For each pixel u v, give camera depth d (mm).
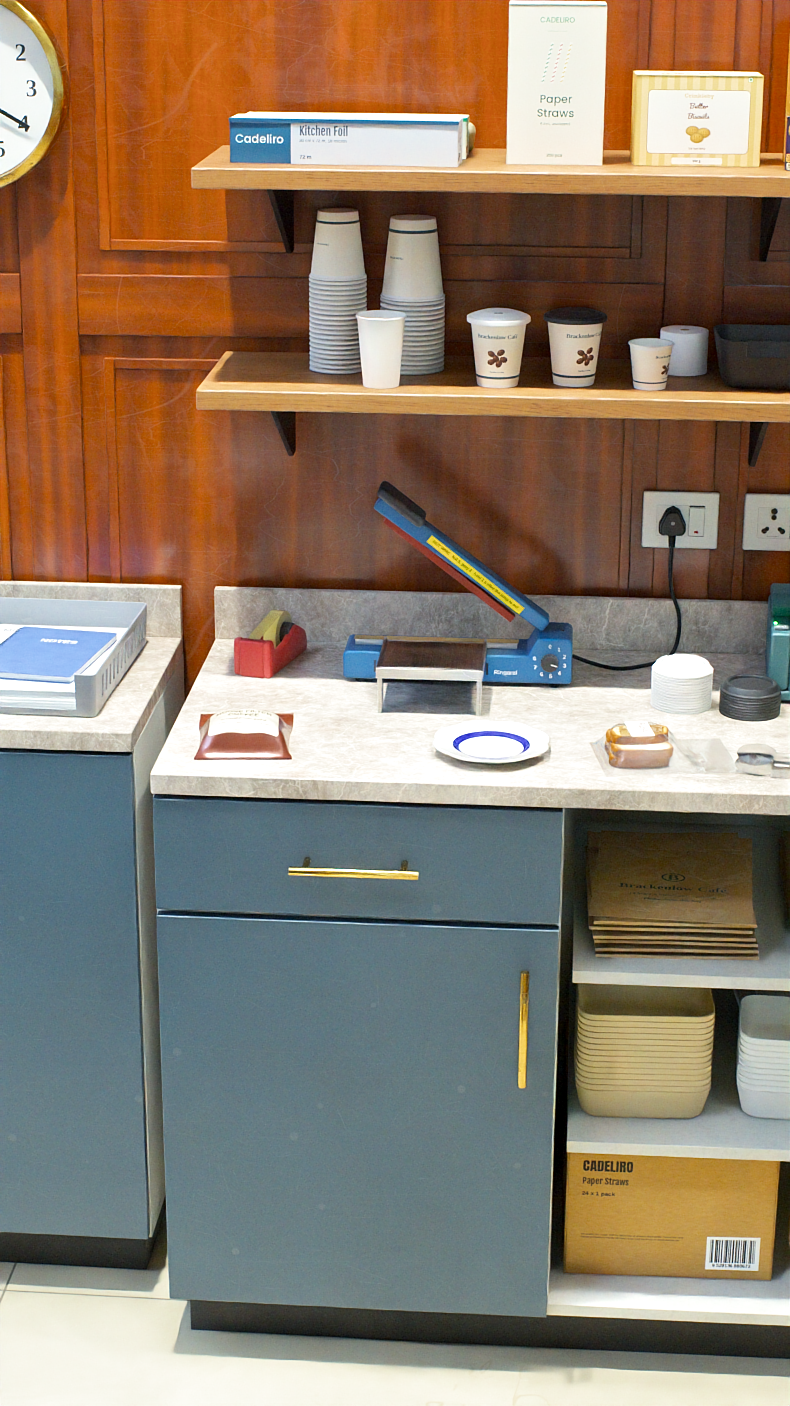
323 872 3050
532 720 3265
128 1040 3375
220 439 3541
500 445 3508
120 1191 3459
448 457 3521
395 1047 3175
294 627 3500
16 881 3305
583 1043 3261
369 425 3515
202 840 3097
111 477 3568
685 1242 3350
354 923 3119
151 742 3375
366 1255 3287
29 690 3292
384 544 3574
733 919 3168
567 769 3086
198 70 3362
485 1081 3181
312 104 3365
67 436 3548
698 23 3275
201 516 3583
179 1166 3264
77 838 3275
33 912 3319
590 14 3096
